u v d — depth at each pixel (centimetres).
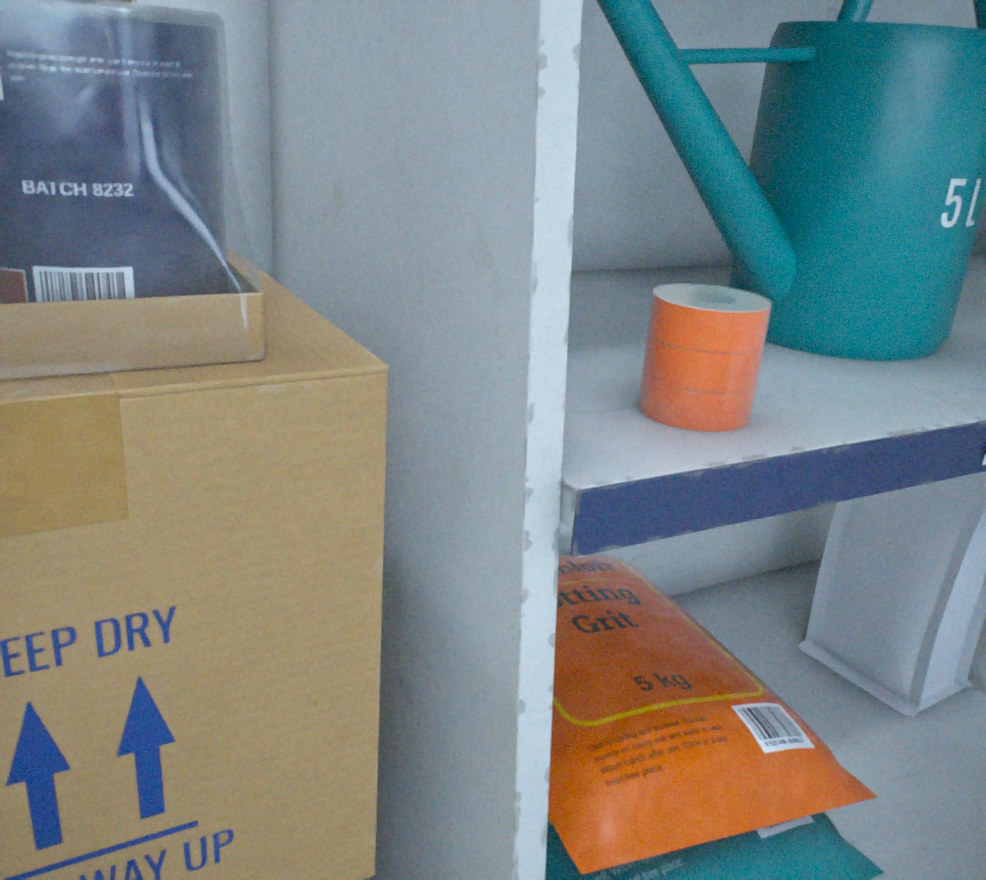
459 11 42.0
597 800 59.2
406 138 48.7
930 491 89.3
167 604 39.7
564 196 38.9
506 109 39.4
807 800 64.7
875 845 76.6
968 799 82.4
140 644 39.7
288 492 40.5
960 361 66.7
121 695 40.2
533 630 44.5
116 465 36.4
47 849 41.2
